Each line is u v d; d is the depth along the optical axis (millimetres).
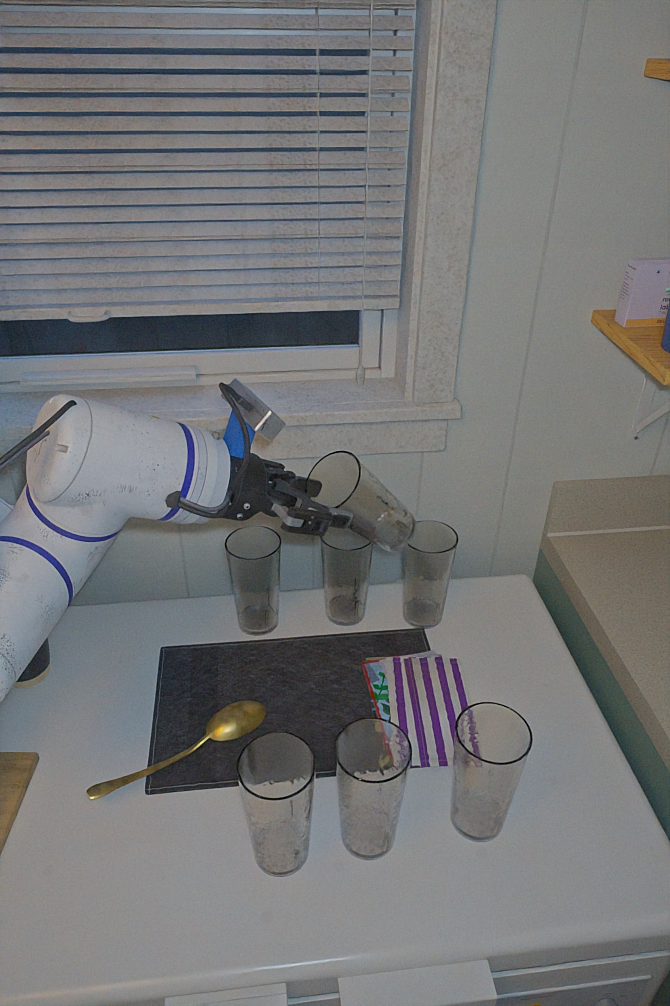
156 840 800
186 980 687
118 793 848
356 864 780
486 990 696
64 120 872
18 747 899
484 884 763
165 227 952
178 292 999
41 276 973
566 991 788
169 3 810
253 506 753
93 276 979
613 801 846
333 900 748
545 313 1039
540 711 954
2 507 842
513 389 1102
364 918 733
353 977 704
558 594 1215
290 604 1122
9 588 615
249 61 857
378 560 1259
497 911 740
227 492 725
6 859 780
